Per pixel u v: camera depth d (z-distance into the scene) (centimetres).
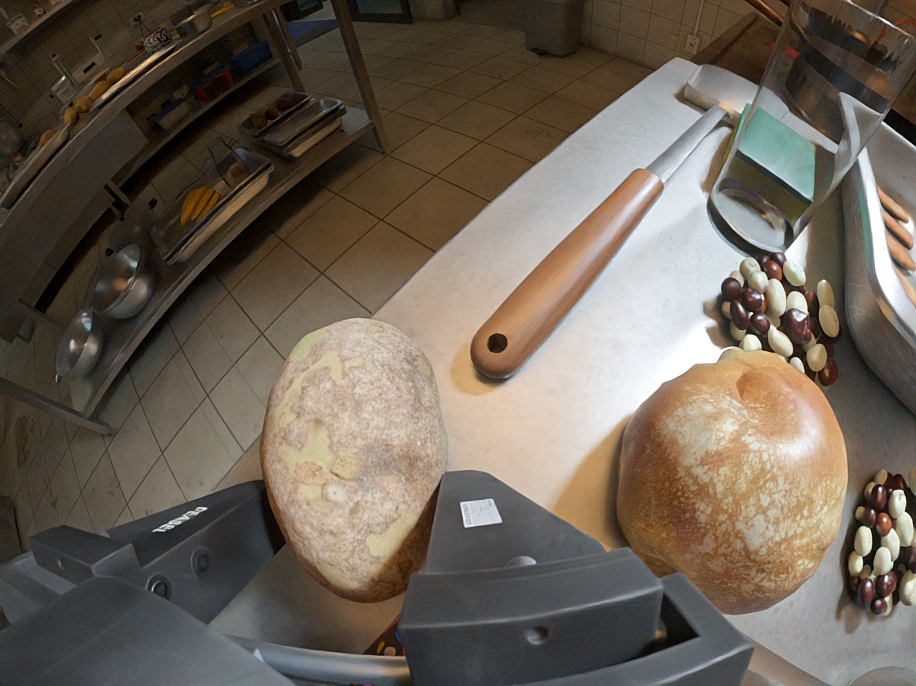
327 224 133.3
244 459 15.7
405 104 166.7
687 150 17.6
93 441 107.8
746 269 15.4
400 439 10.2
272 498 10.0
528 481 14.1
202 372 113.2
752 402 9.2
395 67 192.7
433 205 130.0
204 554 7.3
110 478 99.9
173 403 109.7
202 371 113.4
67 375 85.2
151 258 116.3
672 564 9.0
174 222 116.7
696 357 15.2
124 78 61.5
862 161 11.9
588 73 168.2
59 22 82.3
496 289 17.8
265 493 11.2
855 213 14.1
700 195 19.2
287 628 12.2
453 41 205.2
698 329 15.7
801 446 7.1
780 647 8.7
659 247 17.9
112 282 103.3
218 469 97.9
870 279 9.3
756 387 9.4
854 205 14.4
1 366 149.2
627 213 15.5
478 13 237.1
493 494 9.6
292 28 309.8
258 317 119.2
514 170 133.8
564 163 21.2
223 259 135.2
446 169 138.2
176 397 110.6
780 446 7.4
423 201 131.6
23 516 94.7
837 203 18.2
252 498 10.4
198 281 132.5
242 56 183.9
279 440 10.2
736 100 22.9
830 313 12.1
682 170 20.3
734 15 102.8
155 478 98.4
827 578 9.4
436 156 142.8
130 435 106.6
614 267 17.6
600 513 13.1
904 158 14.1
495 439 14.9
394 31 233.1
